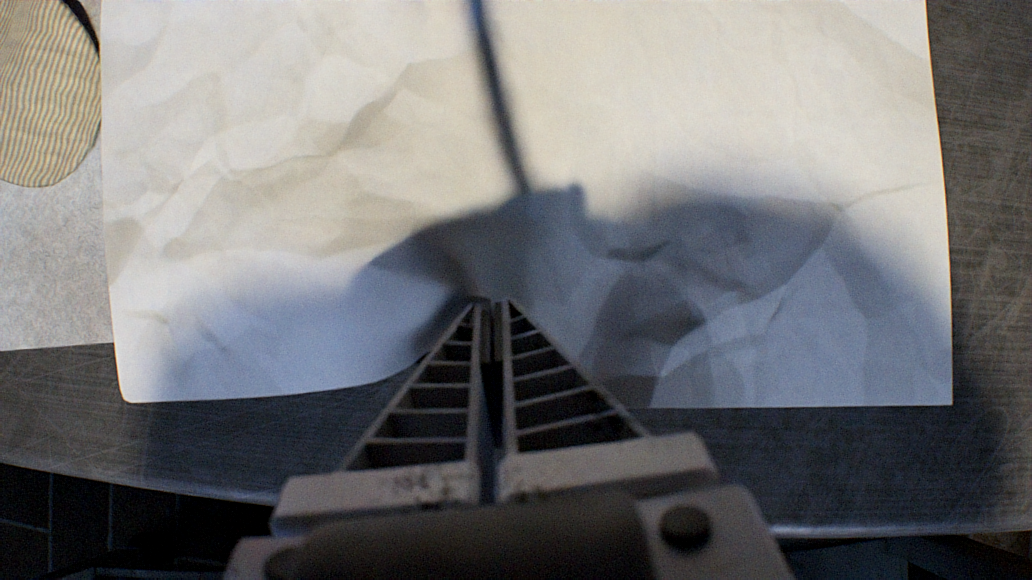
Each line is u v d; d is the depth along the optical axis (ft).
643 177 0.662
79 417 0.676
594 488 0.306
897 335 0.652
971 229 0.665
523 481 0.315
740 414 0.652
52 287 0.687
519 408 0.405
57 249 0.693
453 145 0.621
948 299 0.654
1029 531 3.368
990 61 0.688
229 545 3.542
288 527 0.308
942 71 0.688
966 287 0.658
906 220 0.666
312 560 0.205
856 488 0.638
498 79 0.627
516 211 0.631
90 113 0.700
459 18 0.622
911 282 0.658
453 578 0.194
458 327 0.529
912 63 0.682
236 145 0.638
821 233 0.667
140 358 0.662
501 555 0.199
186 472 0.665
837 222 0.668
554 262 0.640
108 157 0.677
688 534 0.248
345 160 0.614
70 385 0.681
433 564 0.199
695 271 0.659
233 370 0.619
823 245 0.666
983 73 0.686
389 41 0.634
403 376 0.669
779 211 0.670
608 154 0.651
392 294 0.569
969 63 0.688
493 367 0.505
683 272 0.658
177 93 0.661
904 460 0.639
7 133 0.690
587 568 0.192
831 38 0.675
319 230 0.595
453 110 0.627
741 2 0.658
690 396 0.631
